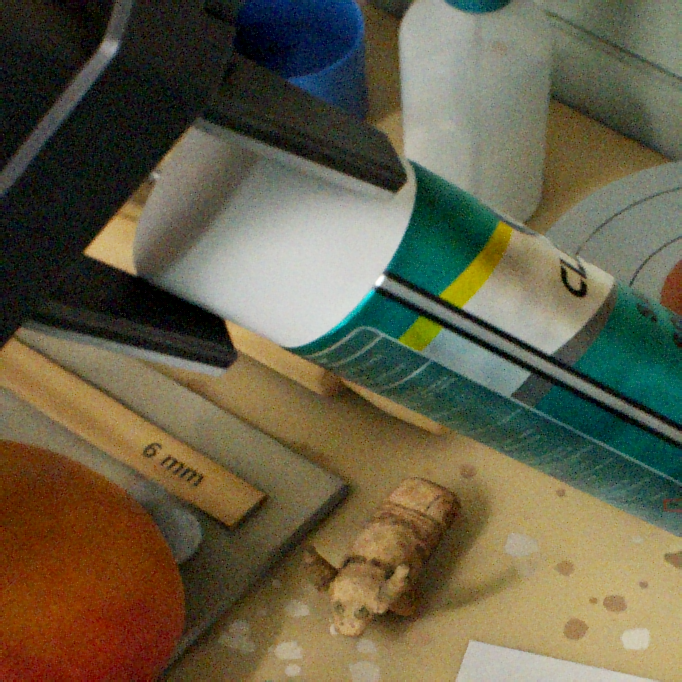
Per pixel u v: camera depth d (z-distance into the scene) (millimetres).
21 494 624
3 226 326
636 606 767
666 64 849
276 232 369
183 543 742
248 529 764
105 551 639
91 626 637
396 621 757
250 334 794
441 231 390
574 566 776
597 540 784
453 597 765
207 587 748
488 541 781
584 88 905
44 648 630
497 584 769
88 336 374
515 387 412
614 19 845
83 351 809
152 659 666
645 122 897
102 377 802
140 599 651
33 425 787
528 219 881
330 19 891
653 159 906
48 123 311
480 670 746
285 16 898
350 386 796
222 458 782
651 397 429
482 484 796
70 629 633
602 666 751
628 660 753
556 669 747
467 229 396
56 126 311
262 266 373
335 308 385
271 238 369
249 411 811
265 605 758
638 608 766
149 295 393
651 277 768
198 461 774
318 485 777
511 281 402
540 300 407
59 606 629
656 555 781
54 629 630
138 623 653
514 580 771
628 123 907
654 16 825
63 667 636
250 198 363
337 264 378
